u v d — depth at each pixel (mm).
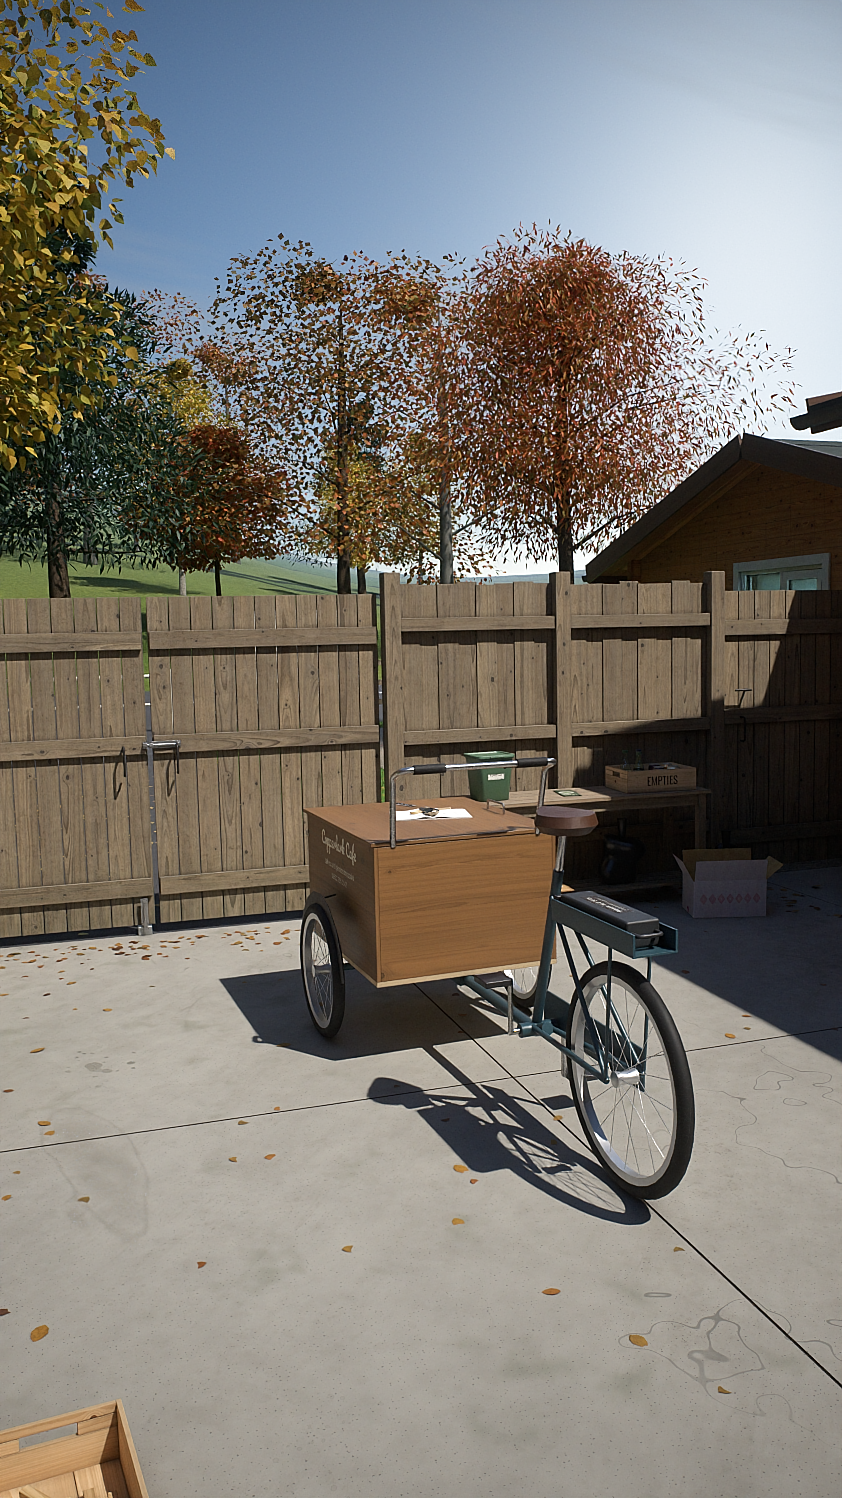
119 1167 3261
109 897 5754
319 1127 3504
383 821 4294
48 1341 2447
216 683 5845
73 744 5635
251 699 5908
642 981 2922
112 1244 2842
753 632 6763
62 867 5692
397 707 6078
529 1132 3438
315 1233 2879
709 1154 3265
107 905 5776
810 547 7623
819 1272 2649
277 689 5945
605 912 3004
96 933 5880
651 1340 2410
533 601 6313
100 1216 2983
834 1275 2635
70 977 5119
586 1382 2279
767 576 8354
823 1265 2678
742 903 5932
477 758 5878
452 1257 2754
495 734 6274
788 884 6655
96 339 17040
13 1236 2888
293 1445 2116
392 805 3829
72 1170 3247
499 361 14696
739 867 5891
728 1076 3831
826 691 6984
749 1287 2596
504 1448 2097
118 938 5774
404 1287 2631
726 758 6808
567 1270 2686
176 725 5802
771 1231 2837
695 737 6710
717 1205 2973
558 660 6339
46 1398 2260
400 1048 4161
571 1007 3264
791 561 7798
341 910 4257
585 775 6506
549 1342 2413
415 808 4596
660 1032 2826
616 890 6147
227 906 5965
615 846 6171
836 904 6152
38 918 5678
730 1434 2118
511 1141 3380
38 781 5620
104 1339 2452
